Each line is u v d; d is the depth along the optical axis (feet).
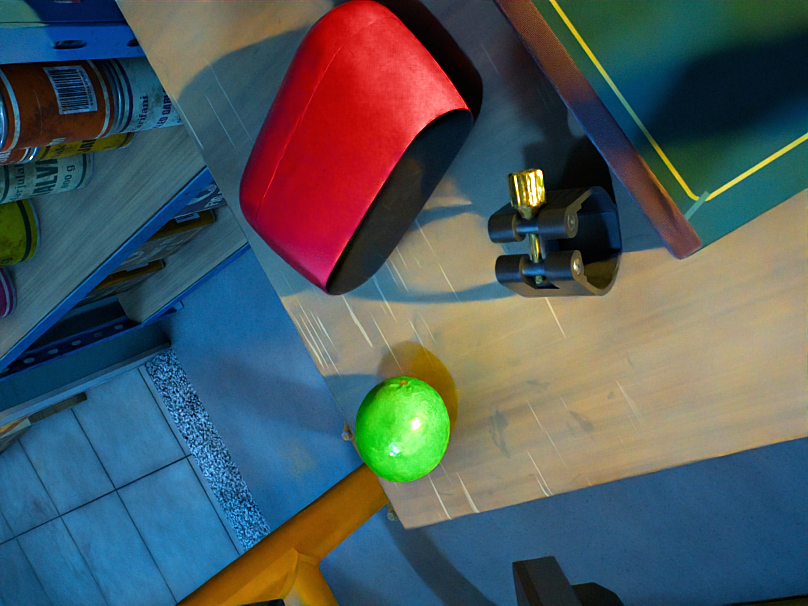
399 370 1.032
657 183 0.674
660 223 0.682
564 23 0.677
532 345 0.896
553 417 0.912
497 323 0.915
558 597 0.341
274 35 0.973
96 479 7.062
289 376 5.025
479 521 4.451
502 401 0.948
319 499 3.891
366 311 1.033
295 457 5.262
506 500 0.996
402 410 0.920
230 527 6.019
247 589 3.336
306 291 1.088
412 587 4.981
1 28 1.289
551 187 0.819
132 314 5.267
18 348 3.906
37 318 3.604
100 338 5.124
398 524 4.867
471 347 0.949
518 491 0.980
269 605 0.383
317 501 3.873
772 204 0.627
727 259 0.738
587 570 4.107
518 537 4.316
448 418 0.966
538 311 0.877
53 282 3.416
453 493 1.047
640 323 0.810
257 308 4.993
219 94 1.063
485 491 1.012
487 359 0.941
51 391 4.976
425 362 1.001
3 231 3.202
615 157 0.687
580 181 0.798
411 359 1.014
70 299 3.438
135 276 4.686
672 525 3.720
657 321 0.798
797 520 3.357
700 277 0.758
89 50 1.493
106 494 7.068
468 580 4.659
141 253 4.260
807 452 3.237
